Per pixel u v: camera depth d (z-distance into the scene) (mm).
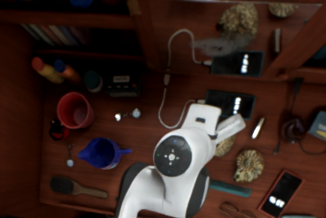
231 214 882
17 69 765
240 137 834
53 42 810
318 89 772
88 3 584
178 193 483
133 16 541
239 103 808
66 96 821
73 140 936
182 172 444
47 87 919
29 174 914
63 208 1241
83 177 954
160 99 858
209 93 819
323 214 830
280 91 791
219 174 866
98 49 818
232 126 553
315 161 807
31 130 883
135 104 875
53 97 922
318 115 760
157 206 529
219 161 859
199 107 541
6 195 809
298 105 789
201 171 485
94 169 941
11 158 804
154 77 849
